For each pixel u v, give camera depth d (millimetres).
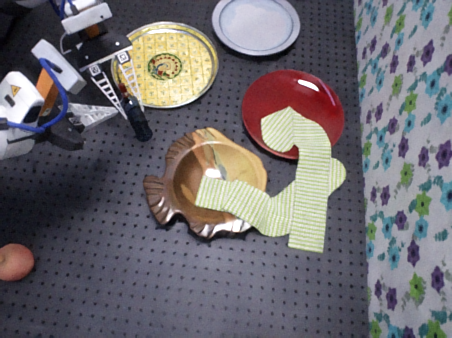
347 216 842
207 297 757
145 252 790
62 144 583
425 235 583
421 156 626
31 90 488
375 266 754
